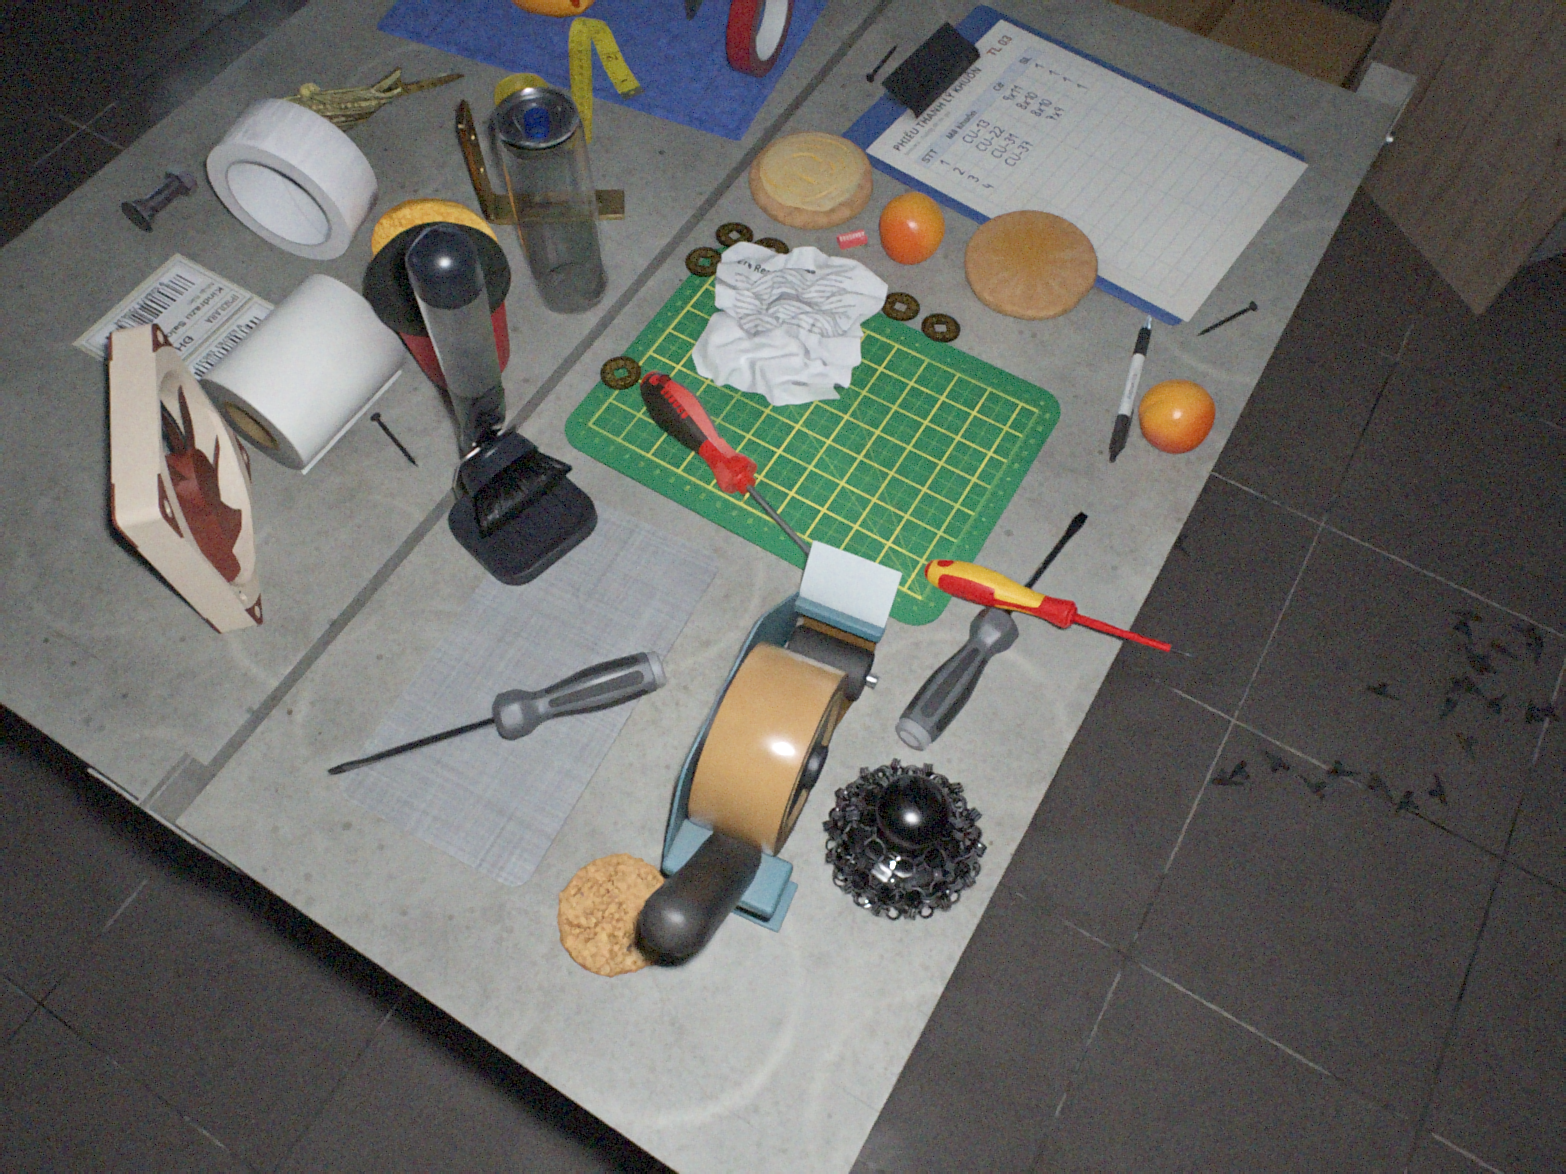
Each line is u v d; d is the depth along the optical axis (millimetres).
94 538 771
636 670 698
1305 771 1774
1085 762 1778
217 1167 1508
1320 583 1928
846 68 996
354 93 934
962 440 812
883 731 713
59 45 2525
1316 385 2122
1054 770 702
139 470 630
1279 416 2088
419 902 661
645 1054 624
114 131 2402
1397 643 1877
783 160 920
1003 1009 1607
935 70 975
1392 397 2111
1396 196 2286
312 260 888
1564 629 1892
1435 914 1674
